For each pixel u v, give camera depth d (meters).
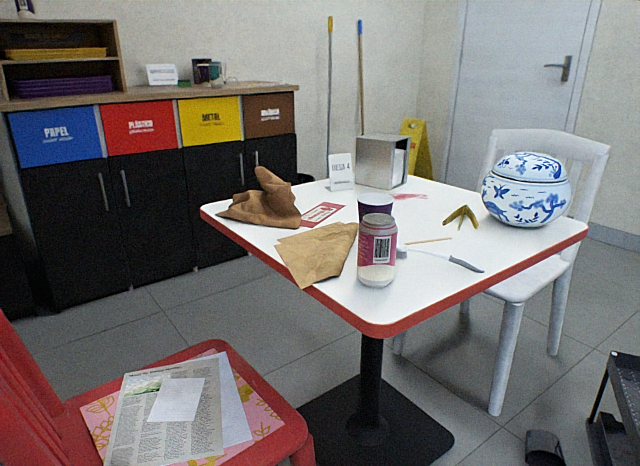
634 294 2.123
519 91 2.914
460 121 3.332
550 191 0.915
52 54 1.787
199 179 2.199
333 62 3.012
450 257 0.816
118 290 2.180
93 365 1.686
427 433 1.350
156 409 0.906
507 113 3.018
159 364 1.043
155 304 2.085
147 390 0.958
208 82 2.244
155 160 2.042
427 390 1.546
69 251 1.948
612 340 1.792
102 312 2.028
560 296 1.578
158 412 0.899
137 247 2.124
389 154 1.232
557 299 1.593
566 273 1.529
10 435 0.480
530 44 2.781
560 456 1.218
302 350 1.751
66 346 1.796
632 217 2.538
